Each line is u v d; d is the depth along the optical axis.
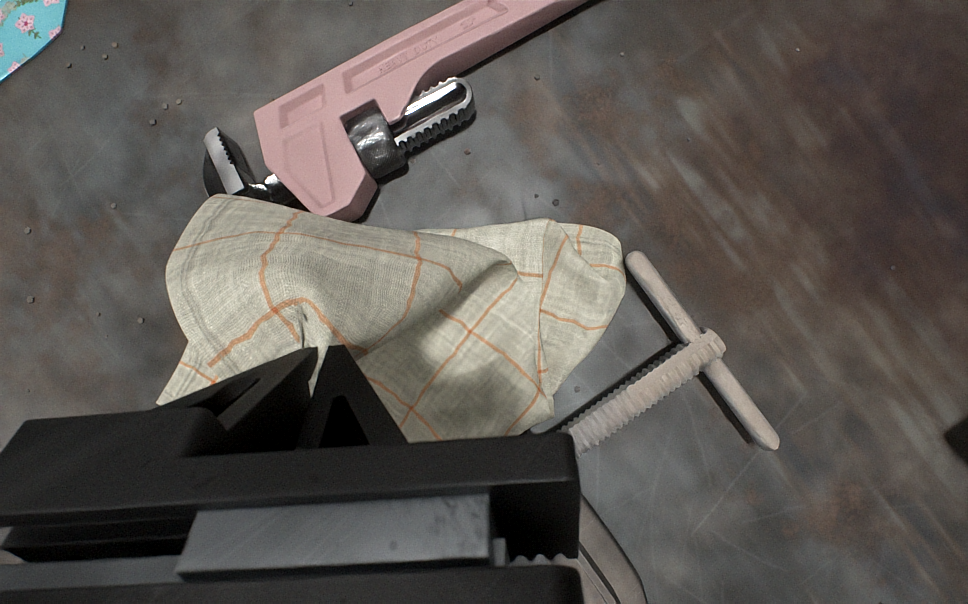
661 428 0.249
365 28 0.261
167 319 0.262
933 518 0.242
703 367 0.227
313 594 0.059
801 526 0.245
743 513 0.246
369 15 0.261
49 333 0.265
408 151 0.258
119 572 0.071
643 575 0.248
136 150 0.265
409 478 0.068
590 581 0.227
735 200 0.250
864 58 0.248
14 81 0.269
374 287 0.152
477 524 0.065
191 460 0.074
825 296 0.247
